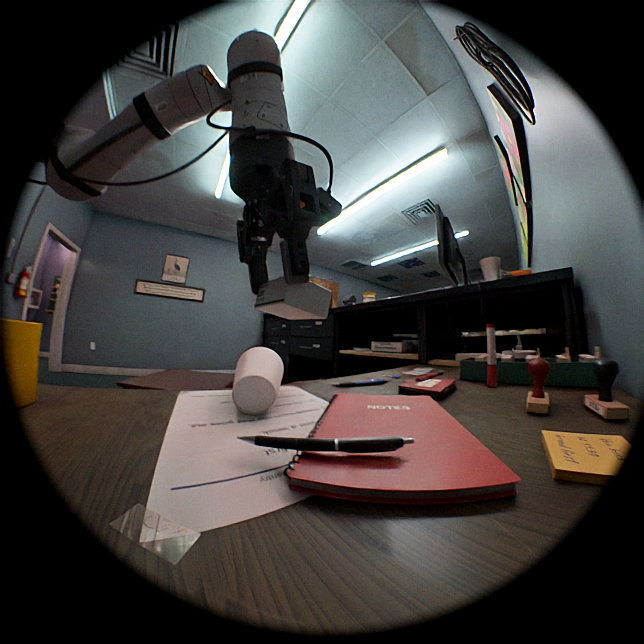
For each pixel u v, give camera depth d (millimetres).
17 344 82
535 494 64
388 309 976
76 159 123
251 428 180
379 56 831
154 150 1453
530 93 191
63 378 1479
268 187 157
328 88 1109
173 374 839
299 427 193
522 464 94
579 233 311
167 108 147
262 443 128
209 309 3408
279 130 145
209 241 3489
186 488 81
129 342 2462
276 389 231
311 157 1865
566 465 69
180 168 181
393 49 768
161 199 2268
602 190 165
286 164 130
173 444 123
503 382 334
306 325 1568
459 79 877
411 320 1515
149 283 2745
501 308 817
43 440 63
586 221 258
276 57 137
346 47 785
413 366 689
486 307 807
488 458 99
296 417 221
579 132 157
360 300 6104
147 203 2285
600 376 125
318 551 56
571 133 181
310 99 1205
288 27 615
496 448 123
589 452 70
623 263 160
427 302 809
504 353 436
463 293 665
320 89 1118
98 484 58
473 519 63
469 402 252
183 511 64
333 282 2216
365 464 113
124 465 81
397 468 106
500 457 110
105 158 147
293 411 241
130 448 100
